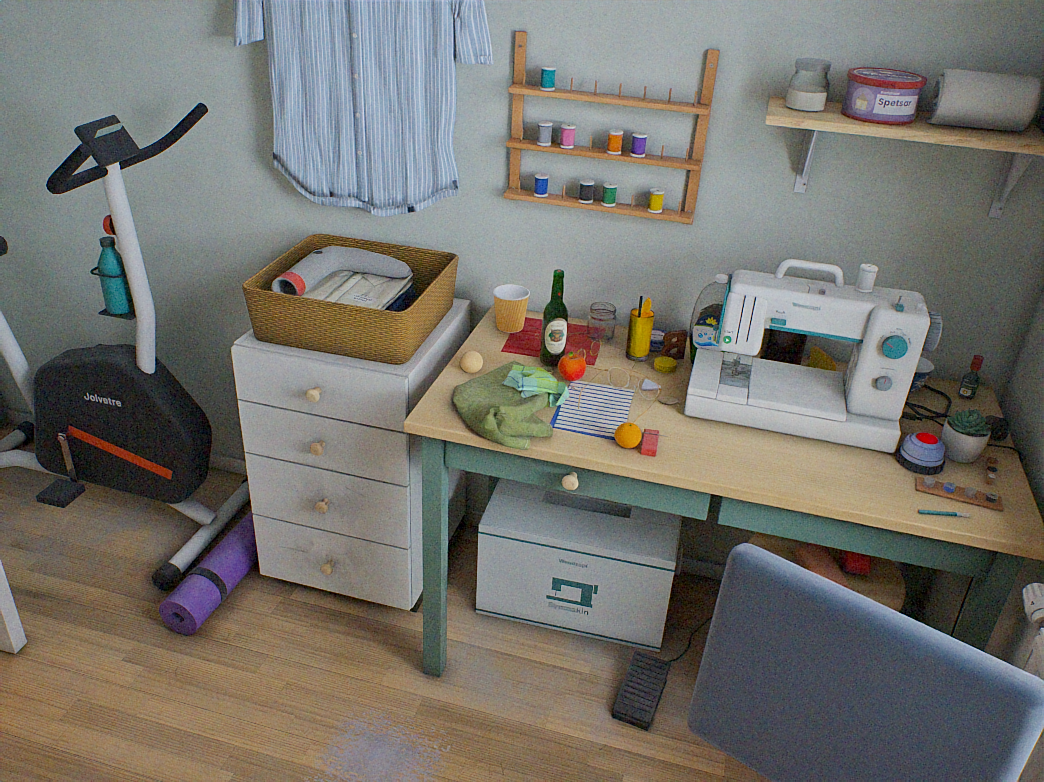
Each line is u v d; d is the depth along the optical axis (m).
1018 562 1.578
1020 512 1.610
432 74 1.986
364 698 2.088
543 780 1.923
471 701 2.096
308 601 2.354
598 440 1.746
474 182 2.147
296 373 1.995
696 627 2.342
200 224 2.424
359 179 2.156
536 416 1.777
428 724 2.034
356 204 2.203
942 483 1.667
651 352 2.085
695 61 1.880
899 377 1.707
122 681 2.096
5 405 2.991
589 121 2.002
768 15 1.801
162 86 2.254
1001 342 1.986
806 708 1.168
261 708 2.049
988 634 1.667
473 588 2.428
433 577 1.995
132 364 2.296
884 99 1.664
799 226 1.986
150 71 2.243
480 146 2.100
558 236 2.155
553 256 2.183
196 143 2.306
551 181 2.093
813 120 1.687
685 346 2.047
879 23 1.754
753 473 1.674
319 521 2.200
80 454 2.475
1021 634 1.673
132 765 1.904
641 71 1.920
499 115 2.052
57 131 2.406
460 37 1.925
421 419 1.780
